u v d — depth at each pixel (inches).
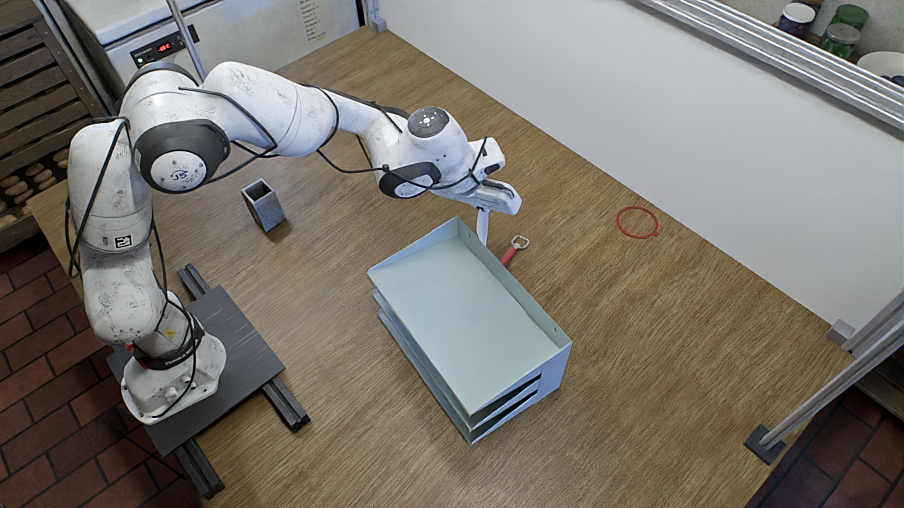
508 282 47.40
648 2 45.48
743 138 47.68
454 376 42.38
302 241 59.16
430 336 44.47
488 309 46.85
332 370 50.57
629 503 43.22
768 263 53.02
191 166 29.66
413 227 59.72
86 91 90.37
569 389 48.76
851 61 66.58
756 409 47.09
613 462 45.06
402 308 45.93
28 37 80.54
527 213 60.29
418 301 46.58
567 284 54.96
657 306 53.19
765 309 52.57
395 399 48.80
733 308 52.76
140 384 45.00
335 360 51.13
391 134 40.80
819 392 37.25
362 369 50.53
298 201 62.42
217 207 62.34
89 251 36.84
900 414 67.54
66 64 85.98
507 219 59.90
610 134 59.40
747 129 46.91
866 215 43.12
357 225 60.14
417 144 38.38
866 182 41.72
